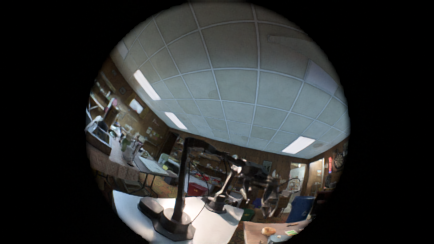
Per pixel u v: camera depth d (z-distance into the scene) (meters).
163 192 1.439
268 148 2.557
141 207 0.175
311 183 1.540
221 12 0.280
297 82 0.665
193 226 0.230
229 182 0.642
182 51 0.826
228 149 3.219
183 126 3.509
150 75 1.363
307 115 0.936
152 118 3.397
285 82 0.766
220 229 0.258
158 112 3.213
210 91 1.417
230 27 0.445
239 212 0.543
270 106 1.210
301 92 0.732
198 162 3.055
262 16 0.212
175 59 0.963
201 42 0.680
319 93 0.540
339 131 0.544
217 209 0.505
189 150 0.349
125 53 0.668
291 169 4.433
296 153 2.125
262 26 0.324
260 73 0.838
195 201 0.577
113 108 0.584
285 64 0.580
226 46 0.676
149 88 1.814
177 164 2.628
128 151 0.548
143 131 3.041
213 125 2.503
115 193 0.120
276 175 2.290
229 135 2.715
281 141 1.917
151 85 1.688
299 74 0.568
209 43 0.680
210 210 0.477
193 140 0.324
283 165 2.382
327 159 1.038
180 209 0.206
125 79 1.629
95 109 0.762
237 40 0.573
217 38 0.603
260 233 0.199
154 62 1.031
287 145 1.957
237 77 1.019
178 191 0.259
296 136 1.488
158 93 1.939
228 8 0.220
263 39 0.457
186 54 0.868
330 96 0.416
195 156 3.346
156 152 3.860
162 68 1.157
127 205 0.125
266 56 0.618
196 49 0.781
